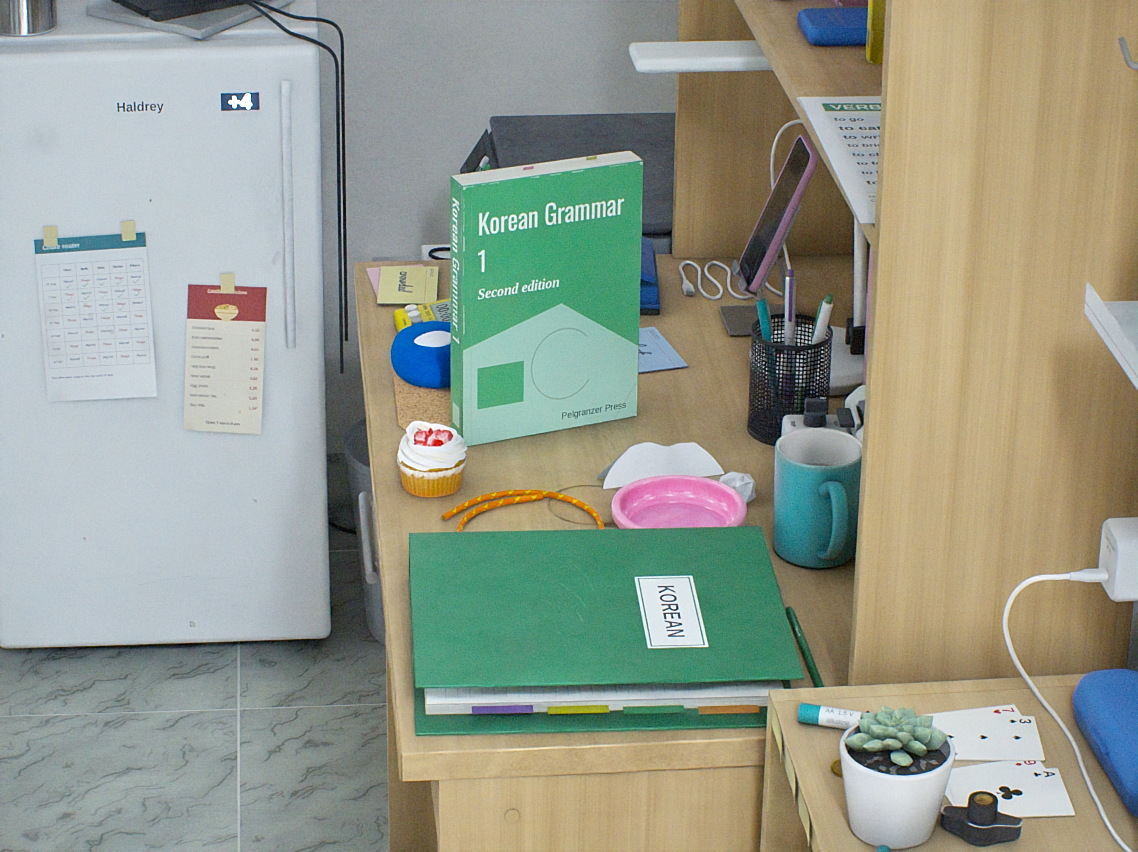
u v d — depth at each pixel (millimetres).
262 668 3847
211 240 3600
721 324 2974
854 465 2441
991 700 2144
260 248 3611
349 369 4217
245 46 3518
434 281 3061
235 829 3480
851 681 2207
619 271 2693
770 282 3083
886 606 2179
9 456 3684
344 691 3794
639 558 2391
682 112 3078
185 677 3821
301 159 3571
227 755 3639
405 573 2457
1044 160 2051
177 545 3758
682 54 2714
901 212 2056
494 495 2588
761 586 2347
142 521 3740
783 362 2666
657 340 2926
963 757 2065
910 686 2163
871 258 2666
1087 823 1985
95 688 3789
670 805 2233
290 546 3776
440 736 2209
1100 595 2196
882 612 2181
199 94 3525
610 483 2614
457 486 2603
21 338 3624
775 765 2163
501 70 4064
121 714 3728
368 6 4007
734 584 2350
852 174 2192
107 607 3783
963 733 2096
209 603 3796
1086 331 2108
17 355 3632
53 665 3843
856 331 2844
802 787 2029
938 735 1948
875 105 2349
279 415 3702
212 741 3670
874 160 2223
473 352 2657
